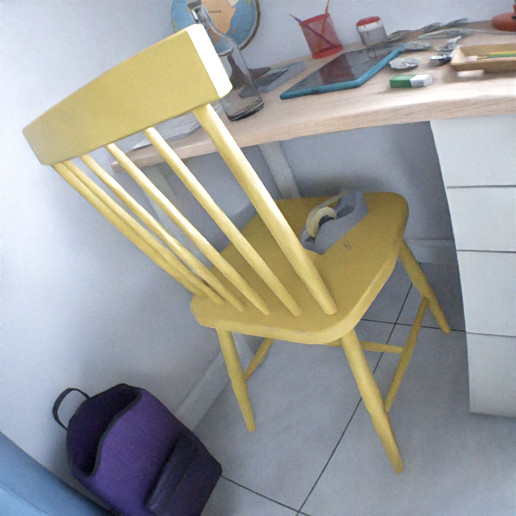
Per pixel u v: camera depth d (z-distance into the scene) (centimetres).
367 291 66.5
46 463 80.7
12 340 77.3
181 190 112.5
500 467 67.0
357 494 79.2
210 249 60.2
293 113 61.7
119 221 70.3
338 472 86.0
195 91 37.0
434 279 122.5
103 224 94.7
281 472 92.2
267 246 90.4
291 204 101.5
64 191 86.7
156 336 106.9
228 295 72.4
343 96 59.0
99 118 42.6
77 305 89.7
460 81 46.2
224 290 71.6
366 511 74.6
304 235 81.6
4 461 49.0
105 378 94.9
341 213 84.1
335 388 106.9
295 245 53.6
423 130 103.1
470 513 62.2
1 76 72.4
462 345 98.6
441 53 54.8
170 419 90.4
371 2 87.2
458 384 90.1
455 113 43.4
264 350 105.4
